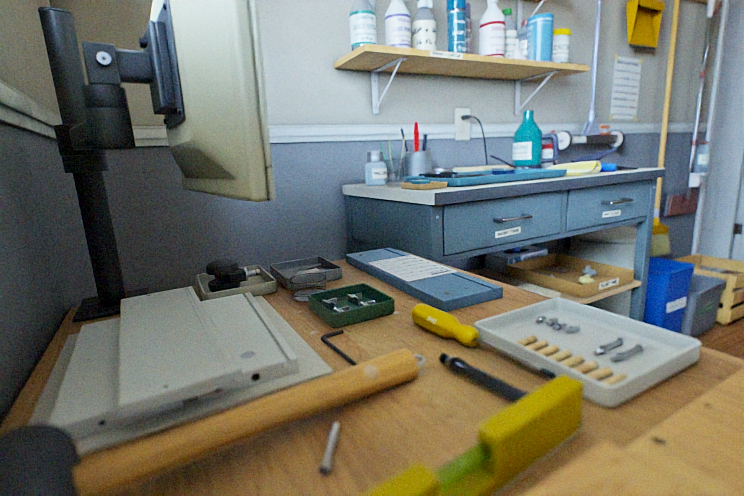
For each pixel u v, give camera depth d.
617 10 1.813
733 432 0.251
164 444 0.243
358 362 0.394
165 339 0.397
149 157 1.031
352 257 0.757
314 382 0.307
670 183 2.272
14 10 0.599
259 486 0.248
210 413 0.324
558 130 1.736
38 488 0.193
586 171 1.151
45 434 0.234
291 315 0.525
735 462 0.227
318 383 0.306
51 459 0.215
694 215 2.468
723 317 2.070
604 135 1.783
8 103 0.454
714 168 3.086
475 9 1.441
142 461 0.233
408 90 1.363
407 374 0.345
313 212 1.270
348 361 0.392
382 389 0.334
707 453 0.235
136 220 1.040
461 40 1.247
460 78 1.459
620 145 1.838
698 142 2.347
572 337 0.416
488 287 0.553
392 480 0.199
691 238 2.497
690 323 1.896
